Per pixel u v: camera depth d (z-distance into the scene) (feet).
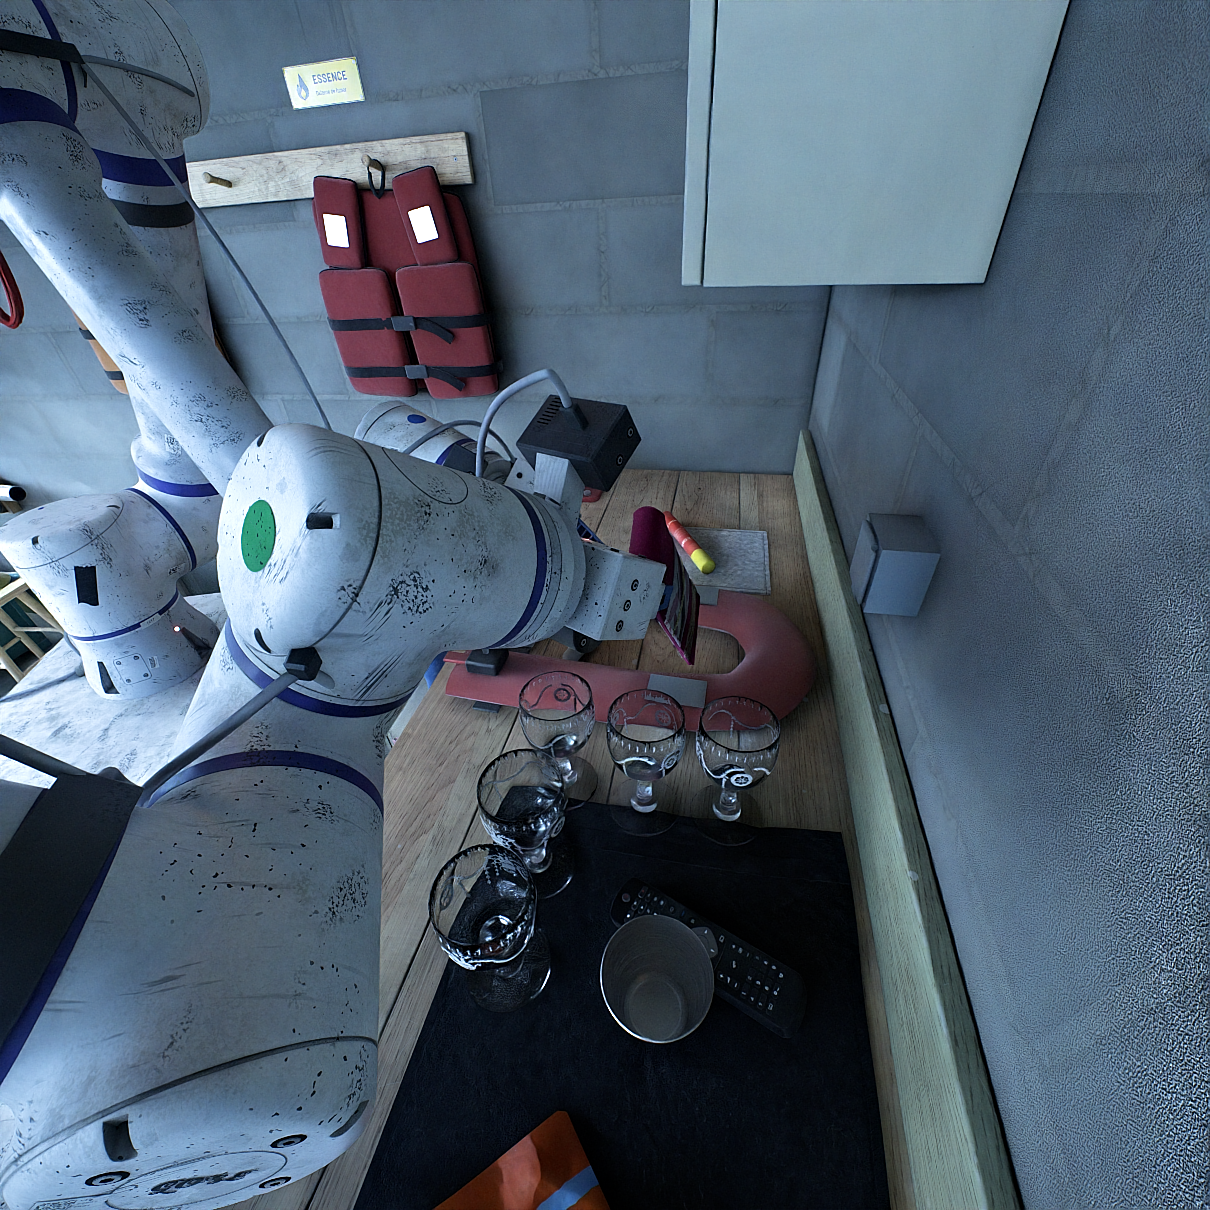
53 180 1.463
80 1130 0.431
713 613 2.897
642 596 1.254
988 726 1.294
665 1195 1.269
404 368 4.522
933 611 1.673
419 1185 1.301
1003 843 1.184
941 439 1.719
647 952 1.563
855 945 1.685
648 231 3.845
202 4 3.544
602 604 1.158
